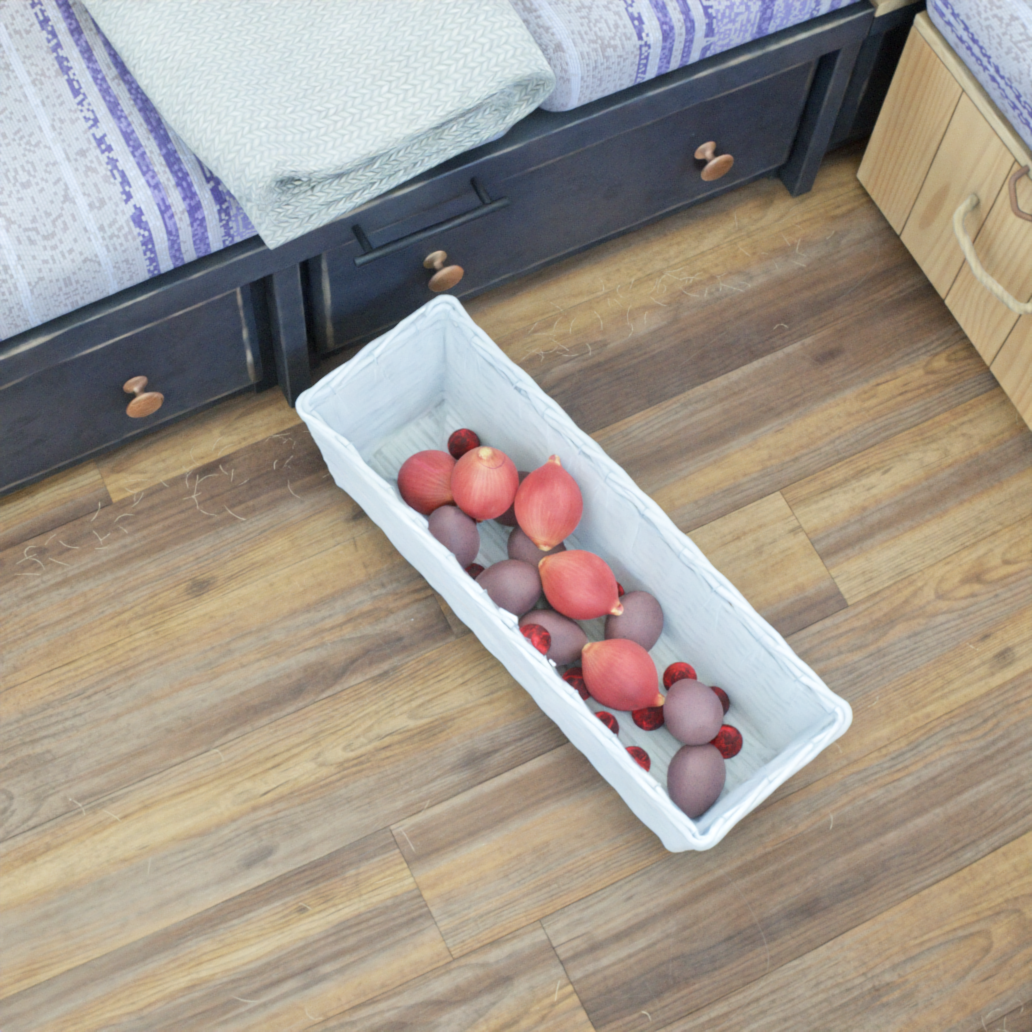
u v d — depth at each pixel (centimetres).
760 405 194.6
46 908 174.3
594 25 161.4
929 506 188.8
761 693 171.8
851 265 201.7
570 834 175.6
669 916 171.7
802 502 189.6
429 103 152.0
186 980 170.9
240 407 196.8
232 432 195.5
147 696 183.3
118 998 170.4
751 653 169.0
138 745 181.1
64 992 170.8
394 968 170.7
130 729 181.9
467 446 188.6
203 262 163.9
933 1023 165.9
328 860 175.5
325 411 181.5
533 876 174.0
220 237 160.0
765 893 172.2
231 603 187.2
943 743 177.8
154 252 157.3
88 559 189.9
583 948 170.8
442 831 176.3
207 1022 169.1
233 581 188.2
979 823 174.1
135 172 155.3
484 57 151.5
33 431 178.6
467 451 188.8
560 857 174.7
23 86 159.5
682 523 189.1
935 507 188.7
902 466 190.9
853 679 181.1
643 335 198.8
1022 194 168.2
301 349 184.8
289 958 171.5
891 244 202.8
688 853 174.3
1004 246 175.4
